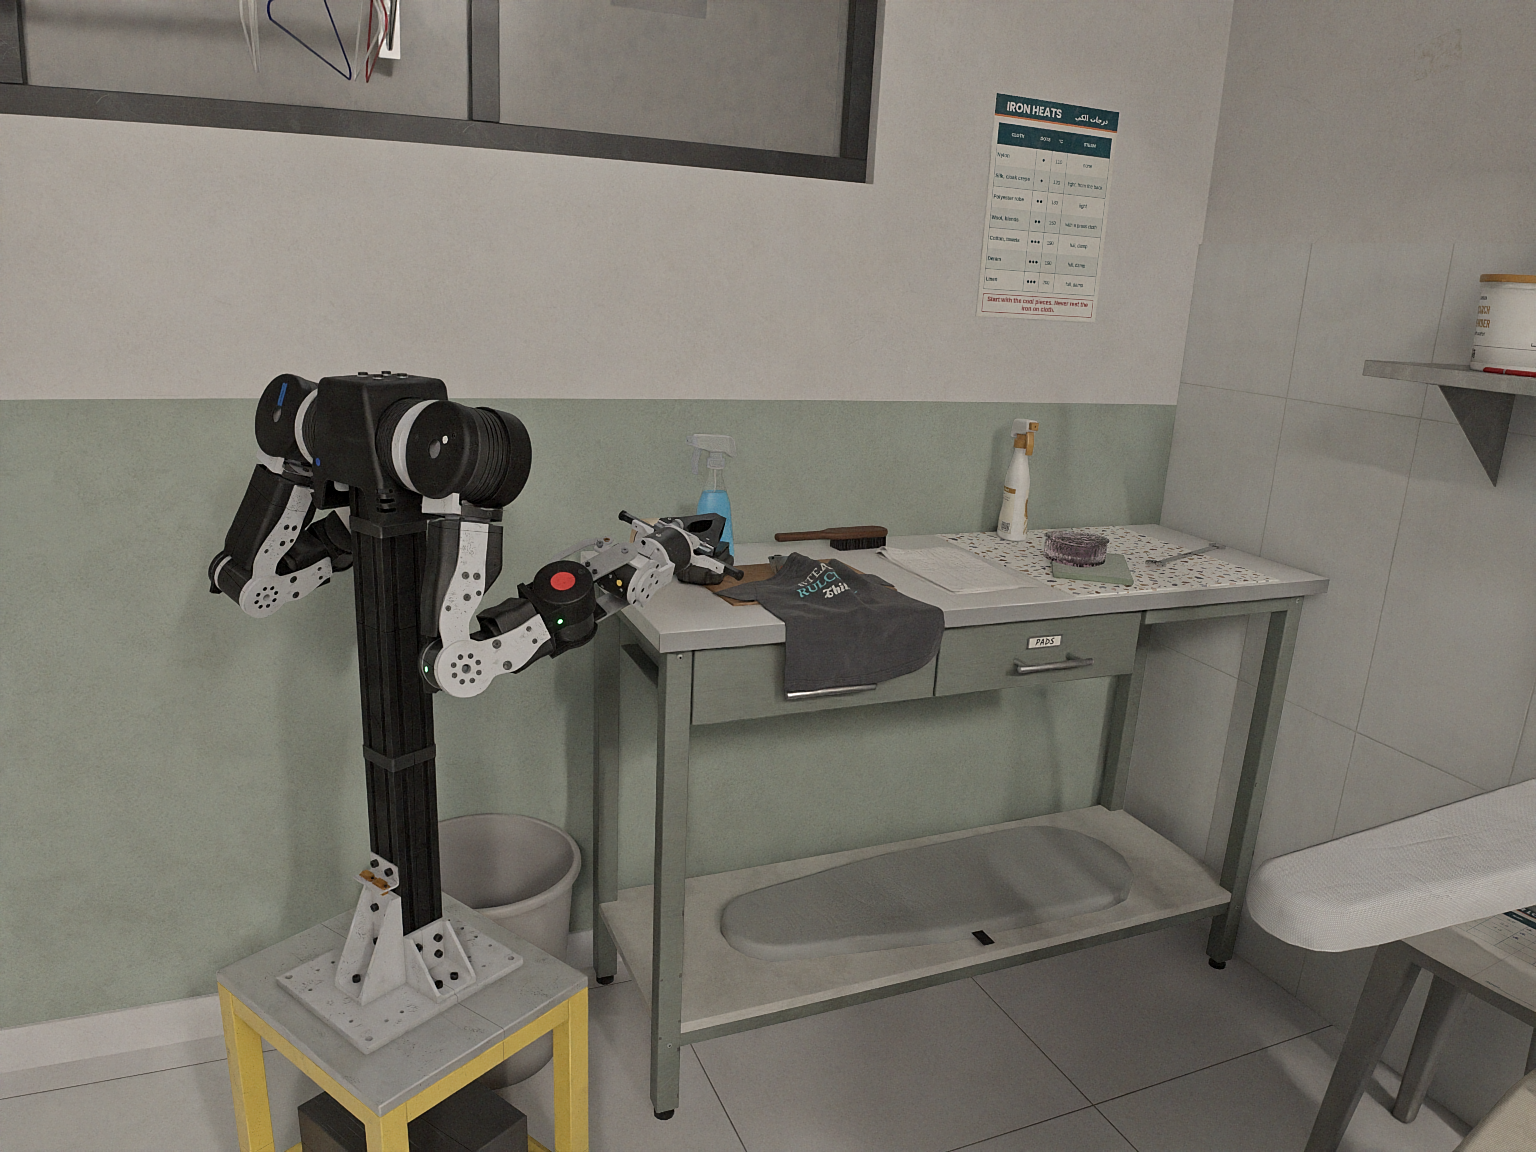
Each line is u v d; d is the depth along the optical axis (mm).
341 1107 1440
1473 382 1521
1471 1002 1828
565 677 2002
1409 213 1860
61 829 1722
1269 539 2188
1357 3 1917
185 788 1784
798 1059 1949
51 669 1654
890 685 1719
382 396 1138
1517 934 1535
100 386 1579
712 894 2125
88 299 1543
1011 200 2096
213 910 1858
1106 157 2155
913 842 2368
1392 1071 1973
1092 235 2191
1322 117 2008
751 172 1883
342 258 1664
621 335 1871
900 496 2182
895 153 1978
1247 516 2238
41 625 1632
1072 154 2122
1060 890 2141
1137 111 2158
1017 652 1804
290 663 1799
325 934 1455
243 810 1833
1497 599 1754
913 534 2219
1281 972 2217
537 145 1760
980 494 2258
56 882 1740
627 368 1891
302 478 1278
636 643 1952
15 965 1748
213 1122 1712
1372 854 683
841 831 2354
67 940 1772
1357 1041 1609
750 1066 1925
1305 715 2131
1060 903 2095
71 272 1525
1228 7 2177
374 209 1663
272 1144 1444
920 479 2190
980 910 2058
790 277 1964
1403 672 1924
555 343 1830
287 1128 1713
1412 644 1904
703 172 1850
